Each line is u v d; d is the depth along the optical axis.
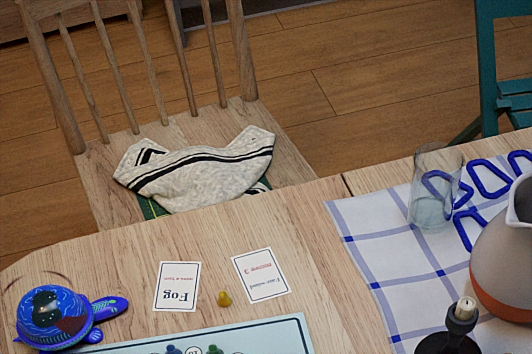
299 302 1.087
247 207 1.199
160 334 1.066
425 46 2.507
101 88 2.463
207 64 2.505
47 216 2.143
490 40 1.653
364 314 1.068
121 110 2.393
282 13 2.654
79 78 1.561
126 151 1.653
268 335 1.054
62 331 1.017
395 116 2.311
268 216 1.186
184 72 1.640
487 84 1.694
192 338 1.057
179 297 1.103
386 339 1.041
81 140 1.655
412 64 2.454
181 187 1.542
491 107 1.717
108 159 1.659
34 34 1.446
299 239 1.156
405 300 1.077
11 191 2.209
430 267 1.110
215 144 1.668
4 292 1.123
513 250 0.930
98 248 1.166
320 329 1.057
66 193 2.192
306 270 1.120
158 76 2.482
